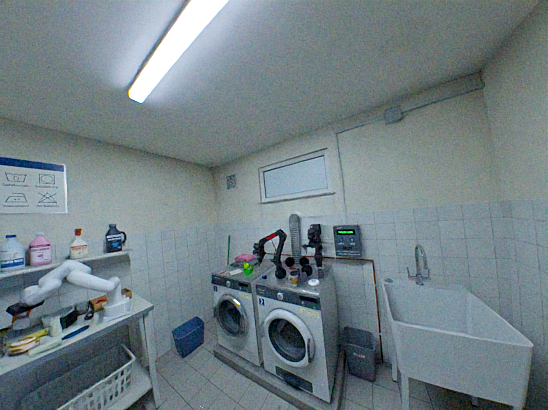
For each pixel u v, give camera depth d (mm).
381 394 1097
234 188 2285
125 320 1021
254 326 1321
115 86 877
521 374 583
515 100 816
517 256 902
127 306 1088
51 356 732
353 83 1065
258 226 2068
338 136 1535
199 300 2089
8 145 968
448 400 992
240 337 1354
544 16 617
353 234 1374
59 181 1163
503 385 612
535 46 675
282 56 826
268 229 1984
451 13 673
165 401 1169
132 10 561
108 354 1191
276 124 1489
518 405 588
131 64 766
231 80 944
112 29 609
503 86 873
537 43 665
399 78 1052
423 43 812
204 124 1363
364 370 1213
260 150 2040
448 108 1120
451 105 1111
